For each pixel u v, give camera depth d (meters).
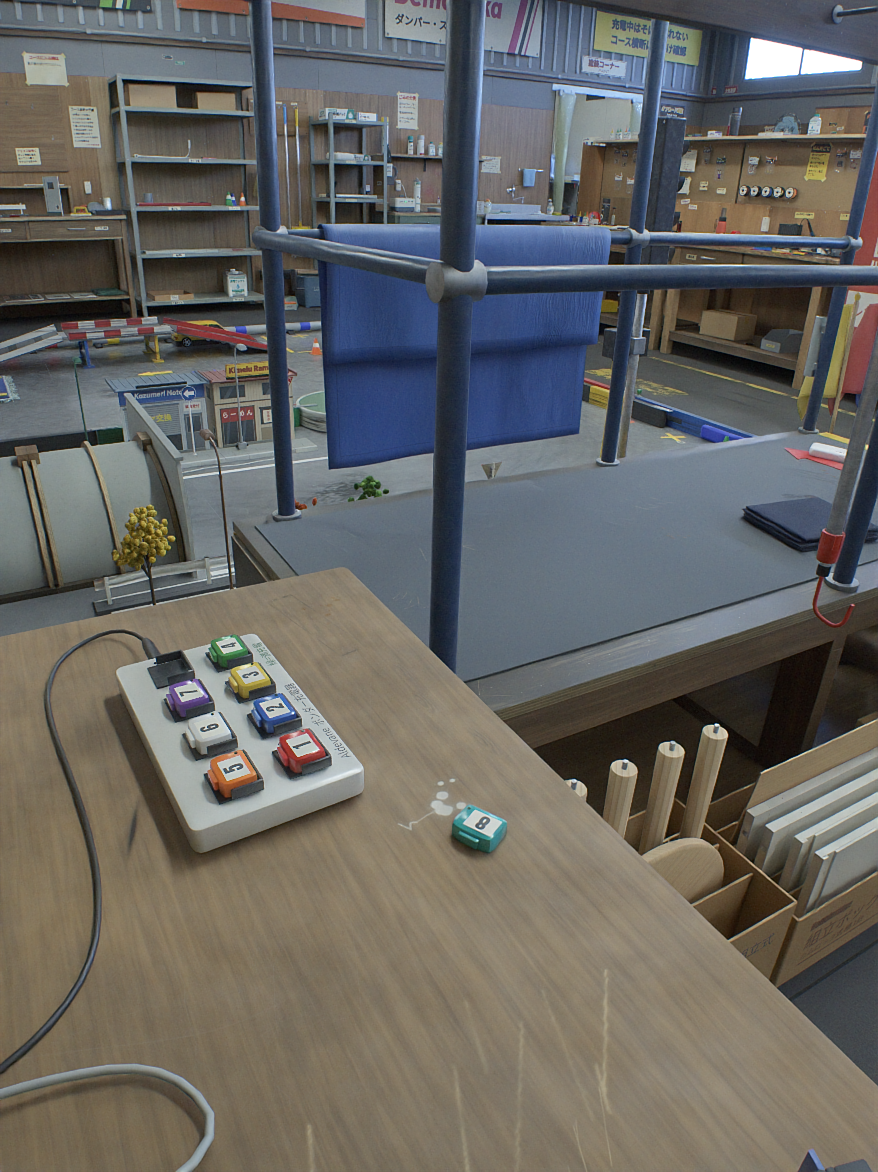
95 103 6.107
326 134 7.059
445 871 0.404
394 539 1.451
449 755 0.487
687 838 1.043
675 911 0.384
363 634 0.614
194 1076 0.304
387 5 6.807
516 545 1.442
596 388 4.214
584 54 7.910
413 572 1.331
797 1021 0.332
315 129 6.996
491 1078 0.308
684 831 1.129
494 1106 0.298
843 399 4.613
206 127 6.568
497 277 0.769
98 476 2.287
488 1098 0.301
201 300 6.732
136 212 6.587
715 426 3.649
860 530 1.280
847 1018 1.101
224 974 0.346
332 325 1.400
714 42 8.548
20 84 5.814
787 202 5.202
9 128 5.889
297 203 7.196
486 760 0.484
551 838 0.427
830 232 4.983
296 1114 0.293
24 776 0.456
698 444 3.651
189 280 7.026
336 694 0.542
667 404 4.321
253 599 0.660
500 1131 0.290
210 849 0.406
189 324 5.308
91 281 6.642
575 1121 0.293
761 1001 0.340
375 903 0.385
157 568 2.155
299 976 0.347
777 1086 0.306
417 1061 0.314
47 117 5.979
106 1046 0.313
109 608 2.082
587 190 6.650
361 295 1.405
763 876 1.084
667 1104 0.300
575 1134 0.289
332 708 0.527
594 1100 0.301
